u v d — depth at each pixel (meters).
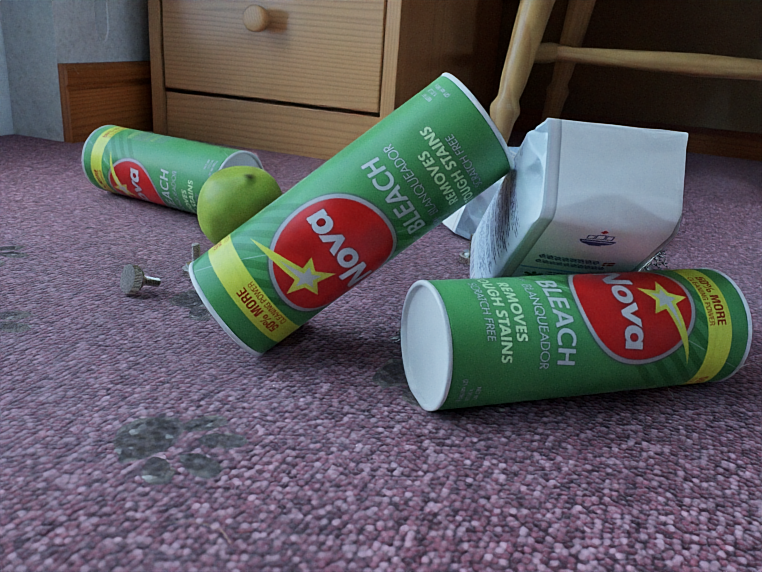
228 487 0.293
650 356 0.366
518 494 0.302
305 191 0.380
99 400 0.351
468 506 0.292
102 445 0.315
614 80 1.266
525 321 0.344
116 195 0.724
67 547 0.255
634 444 0.346
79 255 0.547
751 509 0.303
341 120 0.955
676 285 0.381
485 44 1.248
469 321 0.336
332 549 0.263
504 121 0.824
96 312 0.449
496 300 0.346
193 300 0.477
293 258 0.372
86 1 0.963
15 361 0.382
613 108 1.280
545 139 0.366
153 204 0.701
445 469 0.316
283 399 0.363
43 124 0.980
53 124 0.973
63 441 0.316
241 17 0.961
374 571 0.254
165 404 0.351
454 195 0.380
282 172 0.882
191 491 0.289
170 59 1.025
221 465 0.307
